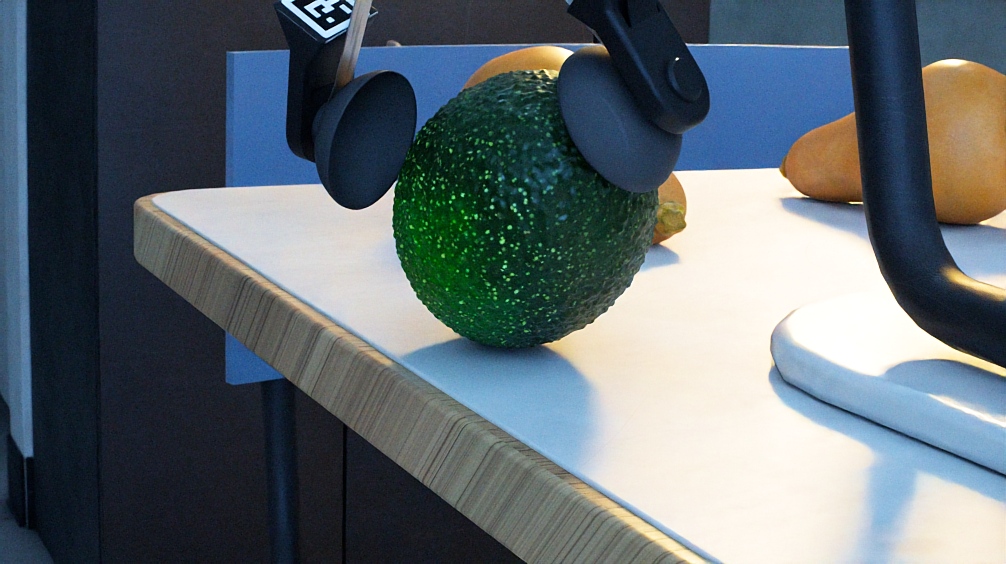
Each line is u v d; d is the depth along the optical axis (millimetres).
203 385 2225
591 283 512
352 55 540
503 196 496
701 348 565
